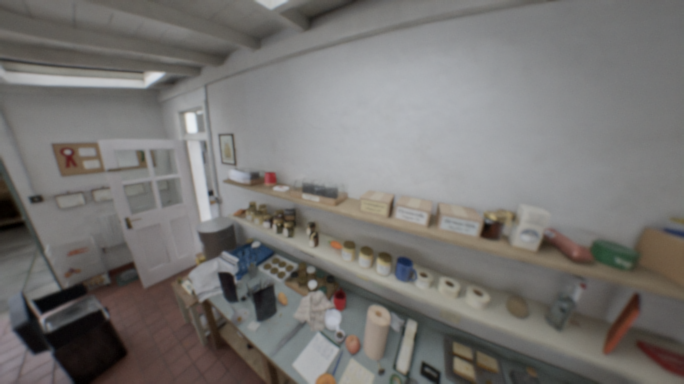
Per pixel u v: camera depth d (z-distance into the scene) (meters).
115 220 2.096
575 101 0.525
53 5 0.584
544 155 0.599
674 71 0.404
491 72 0.627
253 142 1.436
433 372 0.731
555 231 0.573
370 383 0.703
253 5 0.687
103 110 1.880
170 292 2.011
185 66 1.530
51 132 1.556
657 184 0.458
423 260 0.921
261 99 1.286
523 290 0.714
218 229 1.555
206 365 1.342
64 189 1.686
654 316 0.508
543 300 0.680
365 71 0.867
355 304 1.102
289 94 1.144
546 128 0.581
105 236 2.024
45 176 1.562
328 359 0.787
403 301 1.036
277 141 1.290
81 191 1.797
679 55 0.395
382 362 0.785
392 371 0.749
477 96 0.667
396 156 0.882
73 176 1.746
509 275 0.732
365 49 0.843
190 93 1.844
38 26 0.649
